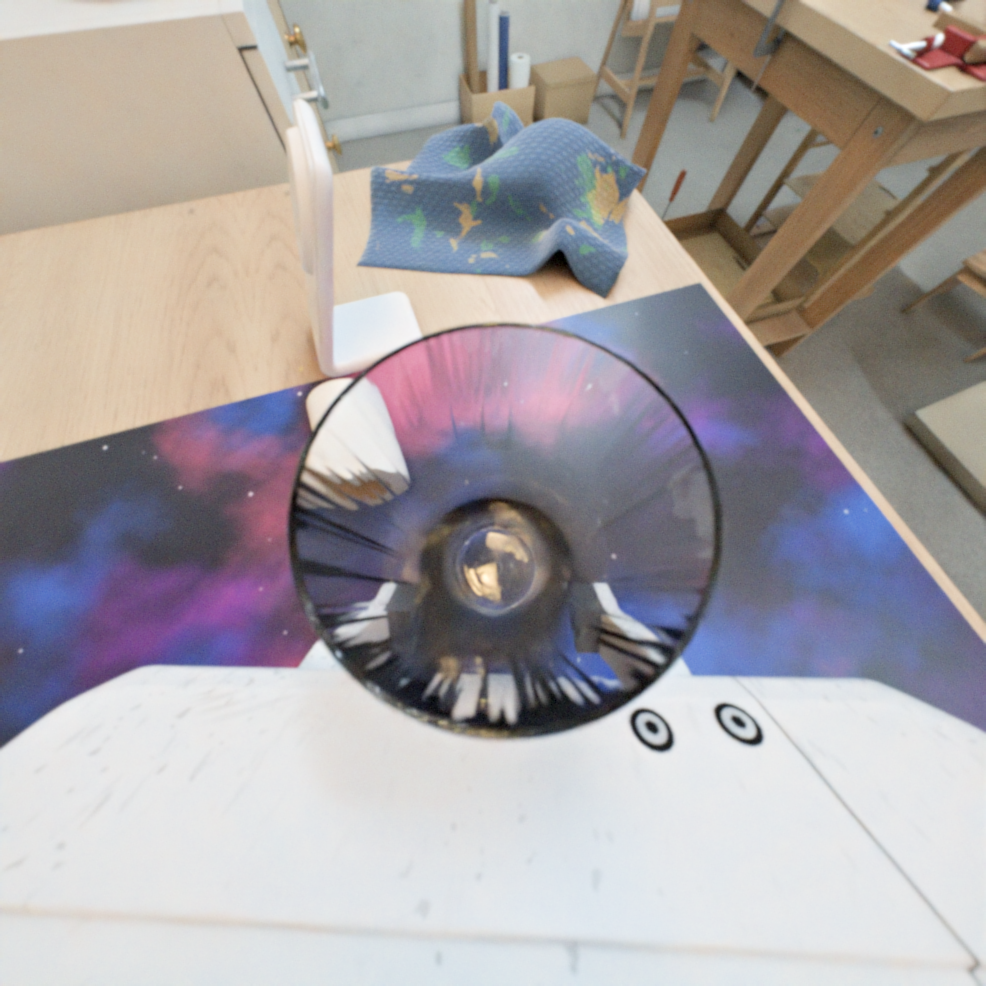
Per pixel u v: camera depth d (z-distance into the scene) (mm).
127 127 297
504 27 1668
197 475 214
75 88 271
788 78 712
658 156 1907
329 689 70
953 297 1509
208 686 71
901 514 1133
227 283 278
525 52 1864
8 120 274
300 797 52
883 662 177
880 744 57
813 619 184
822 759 55
